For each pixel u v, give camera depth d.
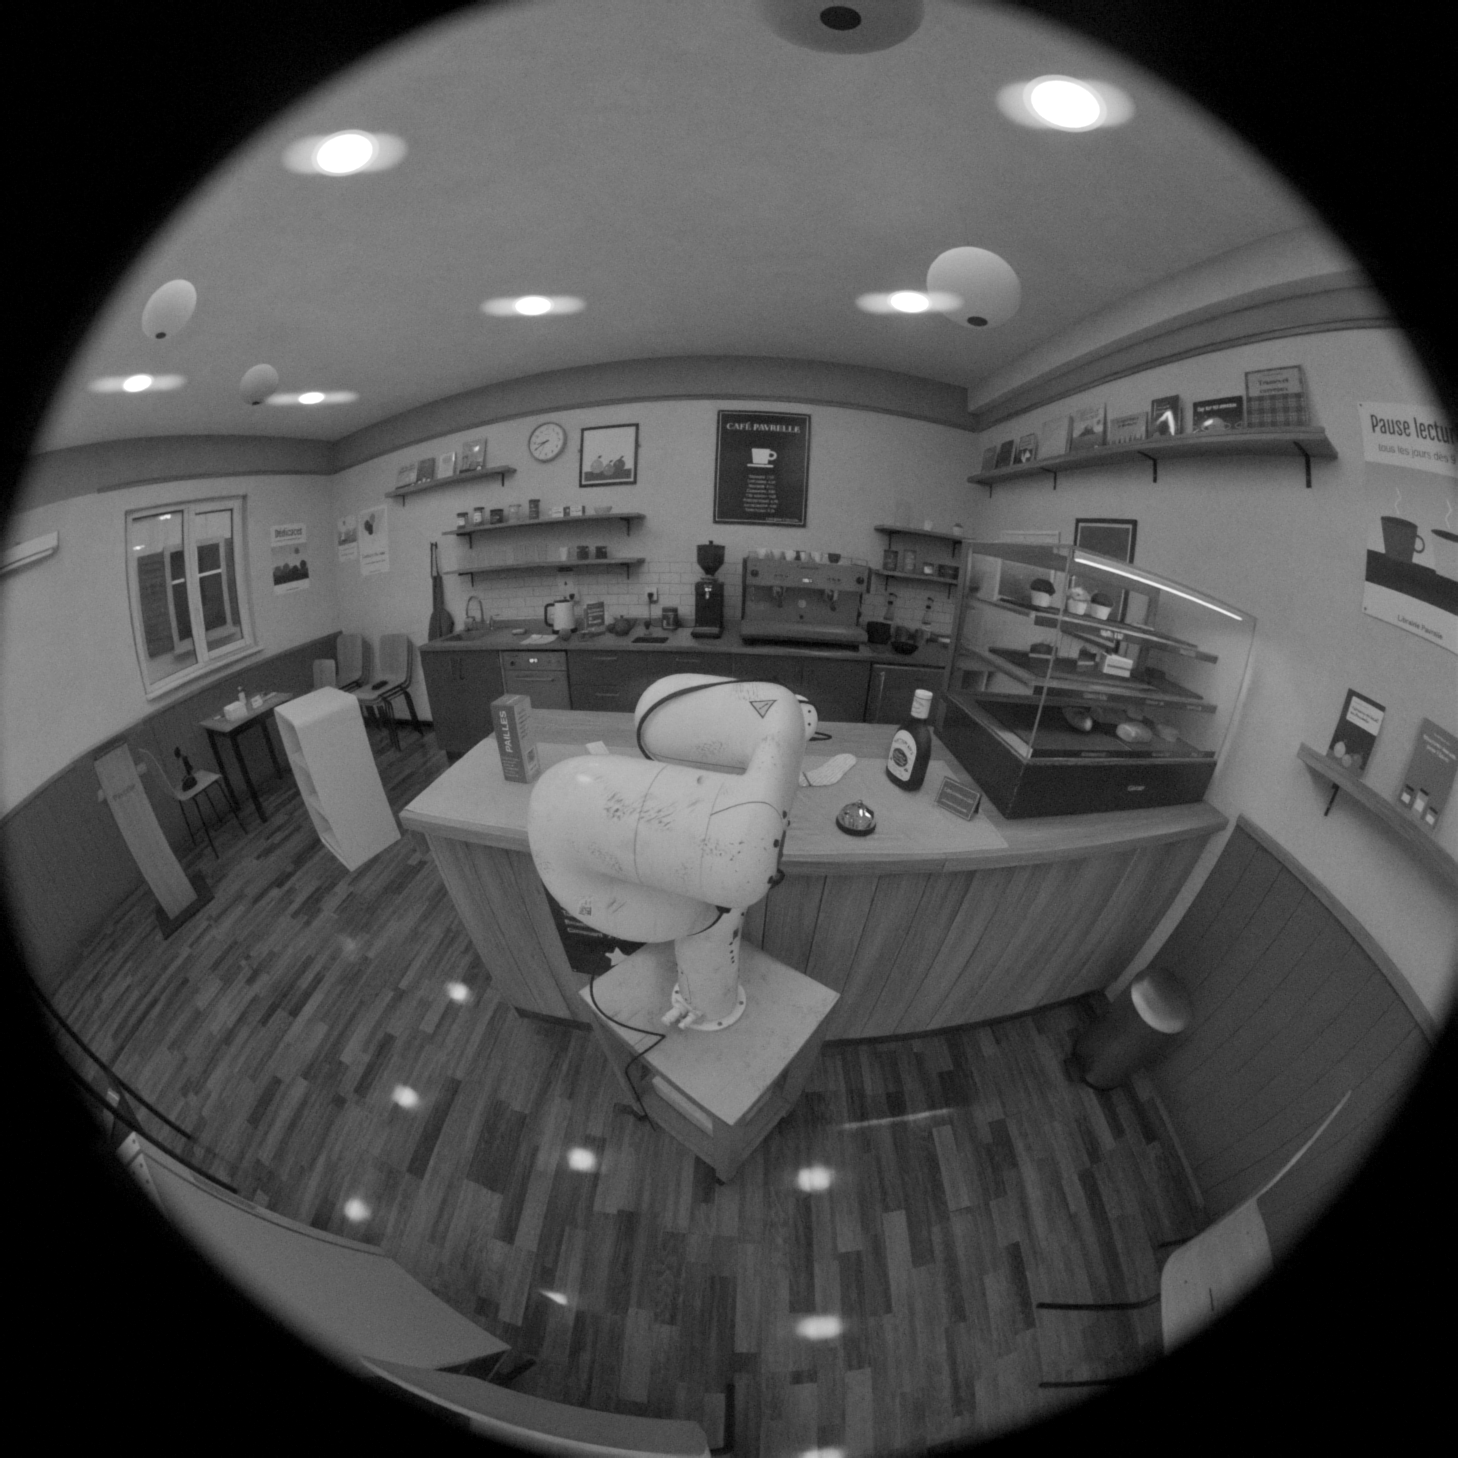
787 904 0.863
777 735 0.294
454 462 2.457
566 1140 0.777
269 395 0.754
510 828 0.785
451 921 1.488
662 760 0.355
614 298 1.448
